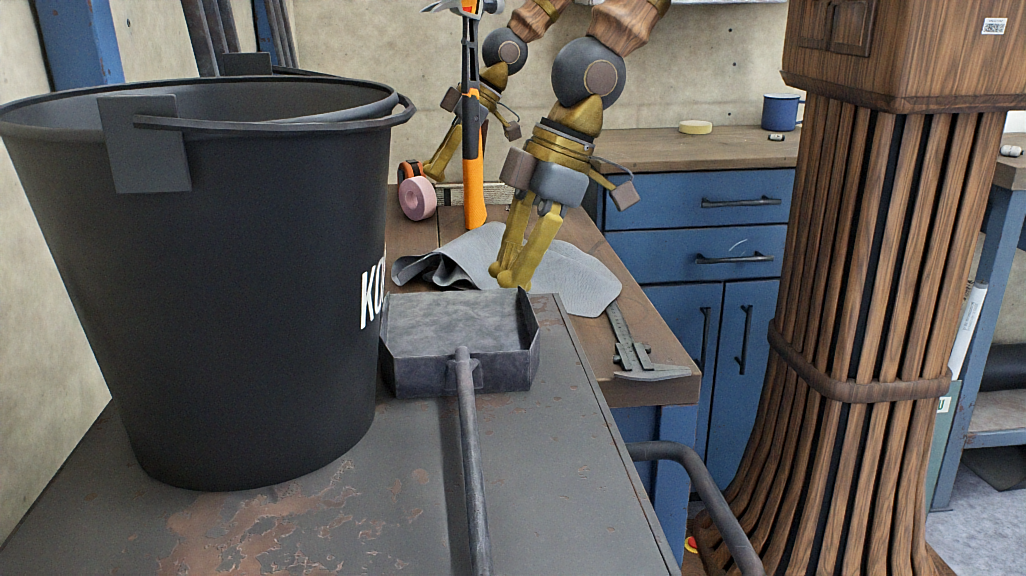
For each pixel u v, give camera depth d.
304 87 0.481
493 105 1.154
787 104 1.753
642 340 0.797
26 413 0.518
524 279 0.742
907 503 1.224
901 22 0.900
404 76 1.744
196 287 0.345
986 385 1.910
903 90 0.920
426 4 1.689
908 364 1.123
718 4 1.759
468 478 0.374
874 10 0.944
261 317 0.362
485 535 0.340
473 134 1.088
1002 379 1.906
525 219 0.780
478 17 1.039
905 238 1.066
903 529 1.239
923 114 0.975
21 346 0.516
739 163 1.523
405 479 0.414
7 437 0.494
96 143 0.307
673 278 1.611
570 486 0.407
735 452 1.807
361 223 0.387
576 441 0.447
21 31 0.536
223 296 0.350
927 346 1.126
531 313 0.551
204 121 0.299
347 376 0.417
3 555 0.362
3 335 0.495
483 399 0.493
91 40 0.560
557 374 0.524
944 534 1.789
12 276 0.509
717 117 1.862
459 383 0.451
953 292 1.086
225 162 0.321
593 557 0.357
